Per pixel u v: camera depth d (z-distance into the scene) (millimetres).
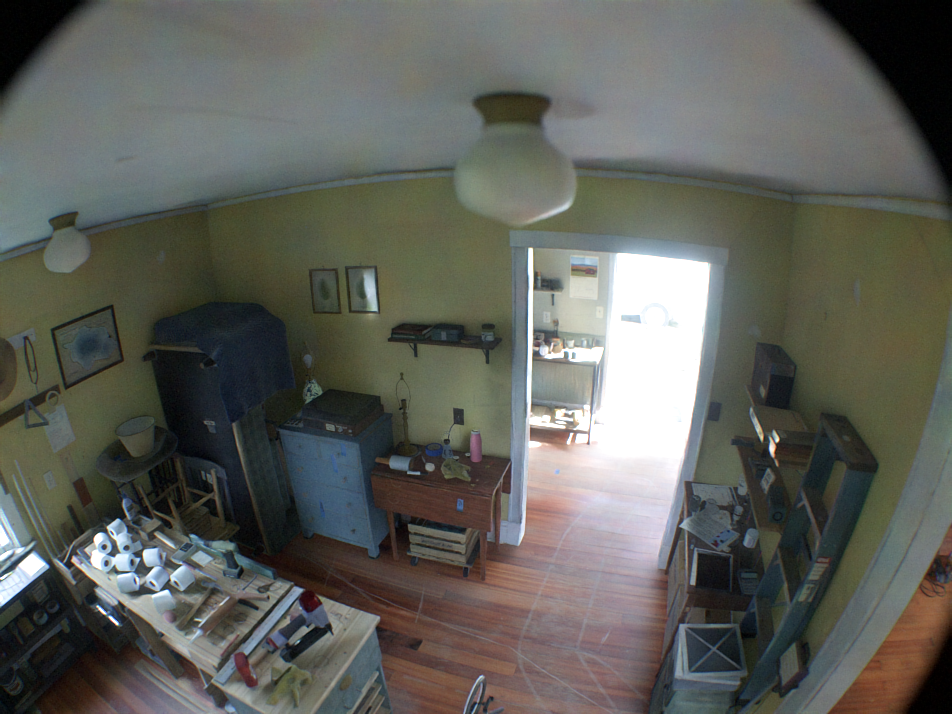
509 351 2906
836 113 391
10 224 945
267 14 267
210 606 1871
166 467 3324
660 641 2495
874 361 1137
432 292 2935
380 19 319
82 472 2579
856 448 1132
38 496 2189
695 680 1606
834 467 1407
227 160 1117
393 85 575
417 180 2672
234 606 1863
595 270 4535
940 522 720
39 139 370
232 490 3179
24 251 1924
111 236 2547
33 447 2193
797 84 343
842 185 1063
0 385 1874
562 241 2503
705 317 2380
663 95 557
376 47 398
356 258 3027
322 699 1489
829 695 1030
